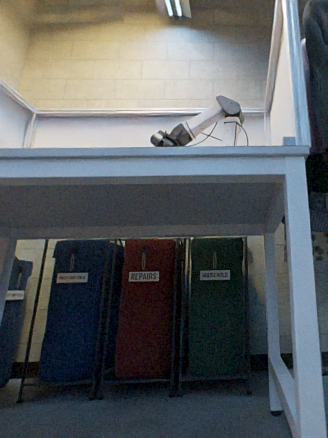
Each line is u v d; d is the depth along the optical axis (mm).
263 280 1847
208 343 1358
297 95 680
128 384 1481
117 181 637
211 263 1463
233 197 907
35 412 1148
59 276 1412
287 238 617
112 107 2155
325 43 870
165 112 1437
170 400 1246
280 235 1933
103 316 1448
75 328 1351
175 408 1158
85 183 643
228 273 1452
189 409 1144
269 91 1315
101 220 1140
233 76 2278
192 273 1484
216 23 2424
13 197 851
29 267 1649
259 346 1736
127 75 2241
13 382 1558
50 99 2152
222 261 1467
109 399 1274
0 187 771
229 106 1103
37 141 1400
